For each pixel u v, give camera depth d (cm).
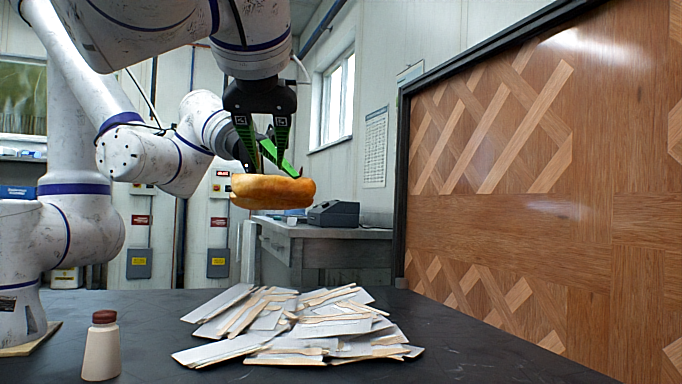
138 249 365.6
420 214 158.6
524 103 109.6
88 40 36.0
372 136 261.9
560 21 97.8
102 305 119.9
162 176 84.3
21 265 85.4
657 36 77.5
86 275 415.8
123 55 38.8
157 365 79.3
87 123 104.7
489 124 122.7
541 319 100.6
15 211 84.2
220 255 386.8
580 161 92.4
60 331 95.8
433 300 145.8
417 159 163.0
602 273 85.9
